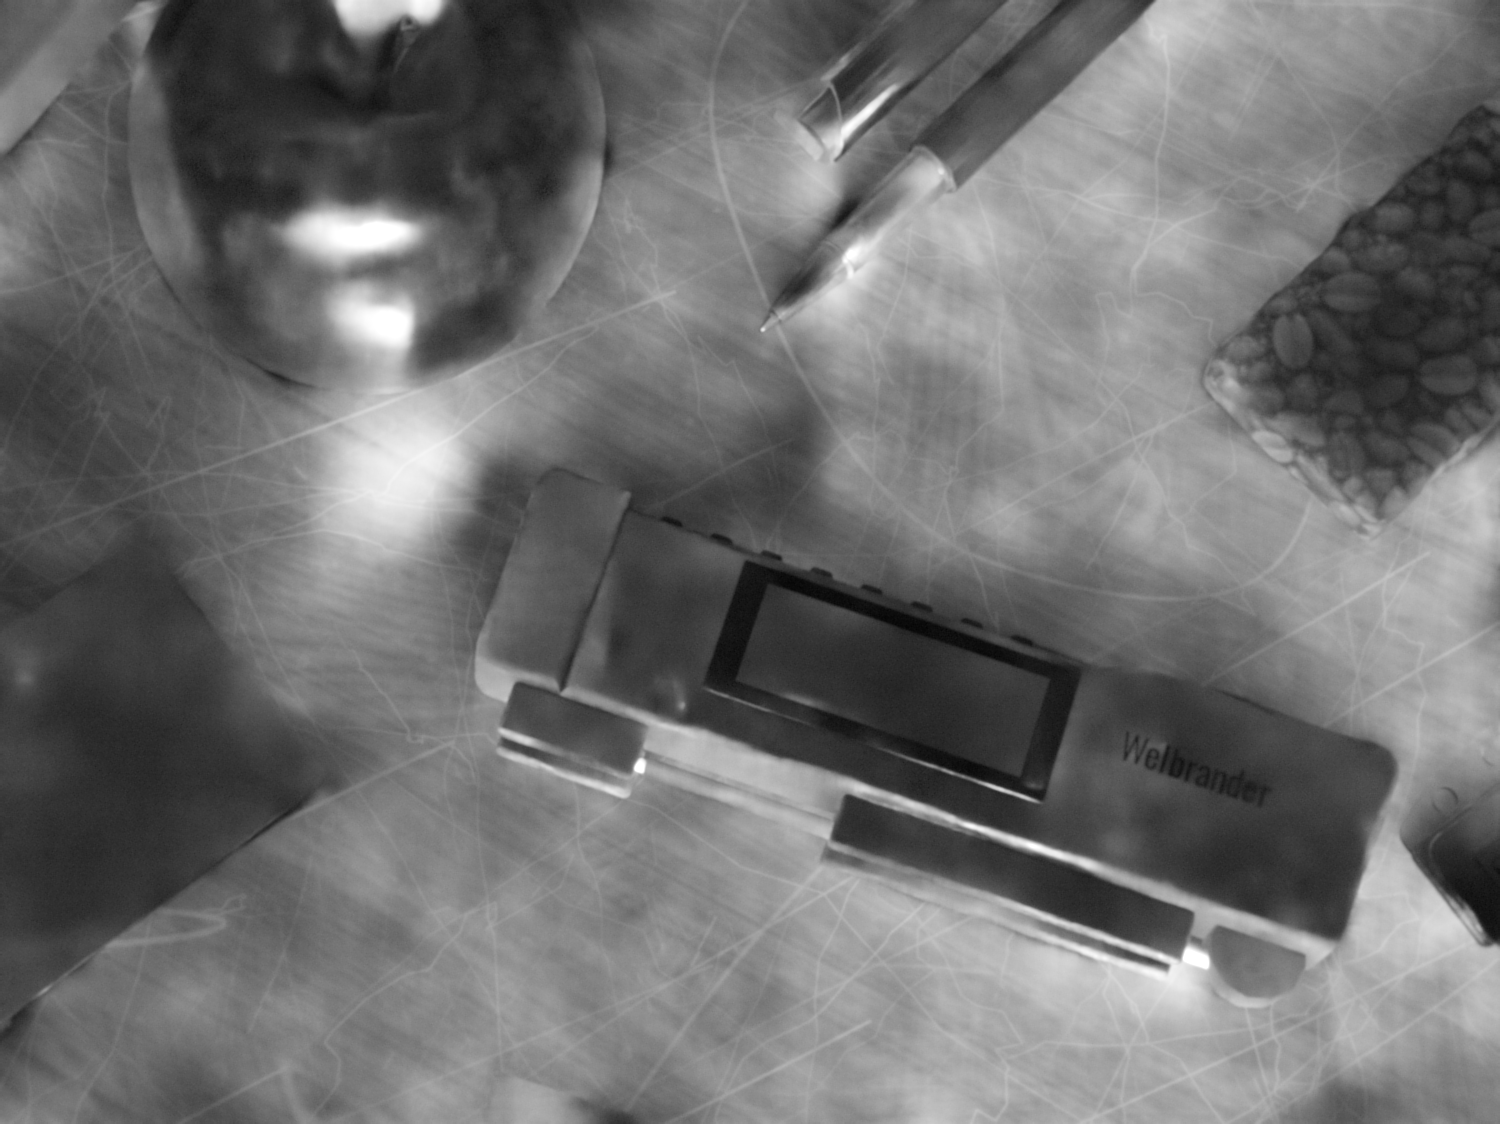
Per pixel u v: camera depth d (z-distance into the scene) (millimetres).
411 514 583
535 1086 549
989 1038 563
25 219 594
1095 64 624
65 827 557
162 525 578
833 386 599
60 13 575
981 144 605
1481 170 609
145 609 571
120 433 583
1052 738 560
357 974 556
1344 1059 567
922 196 602
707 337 599
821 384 598
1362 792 563
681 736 558
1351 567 597
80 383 585
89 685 566
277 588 577
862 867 565
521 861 565
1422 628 594
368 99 546
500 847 566
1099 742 562
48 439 582
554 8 544
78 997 551
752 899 567
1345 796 563
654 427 593
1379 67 630
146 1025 550
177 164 529
